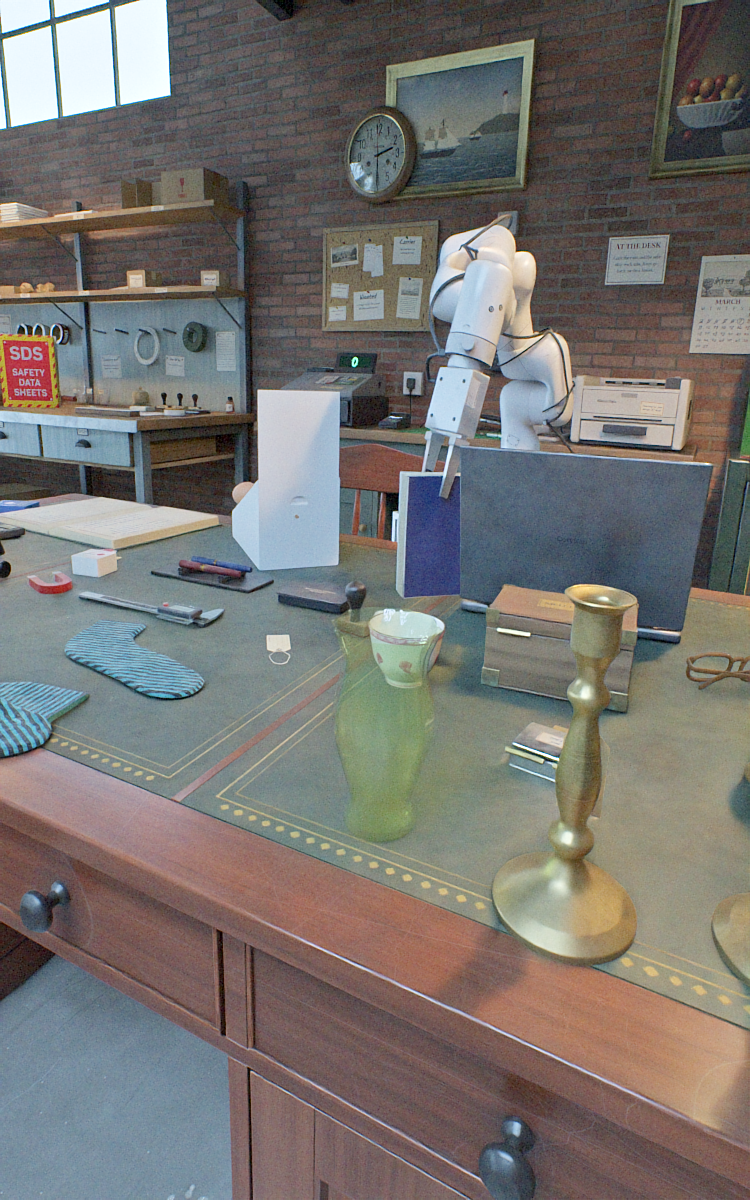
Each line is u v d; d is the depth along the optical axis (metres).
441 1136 0.441
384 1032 0.444
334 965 0.410
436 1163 0.448
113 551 1.177
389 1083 0.452
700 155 2.305
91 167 3.537
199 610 0.940
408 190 2.781
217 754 0.620
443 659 0.848
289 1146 0.517
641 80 2.343
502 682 0.769
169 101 3.234
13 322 3.998
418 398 2.981
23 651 0.827
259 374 3.333
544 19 2.440
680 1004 0.383
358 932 0.426
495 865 0.490
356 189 2.849
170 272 3.452
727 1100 0.332
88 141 3.510
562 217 2.554
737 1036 0.365
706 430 2.487
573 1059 0.350
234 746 0.634
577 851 0.424
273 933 0.429
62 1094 1.133
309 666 0.814
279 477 1.169
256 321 3.279
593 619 0.387
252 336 3.307
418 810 0.550
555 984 0.393
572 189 2.518
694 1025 0.371
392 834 0.520
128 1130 1.082
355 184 2.844
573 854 0.425
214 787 0.571
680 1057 0.353
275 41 2.925
